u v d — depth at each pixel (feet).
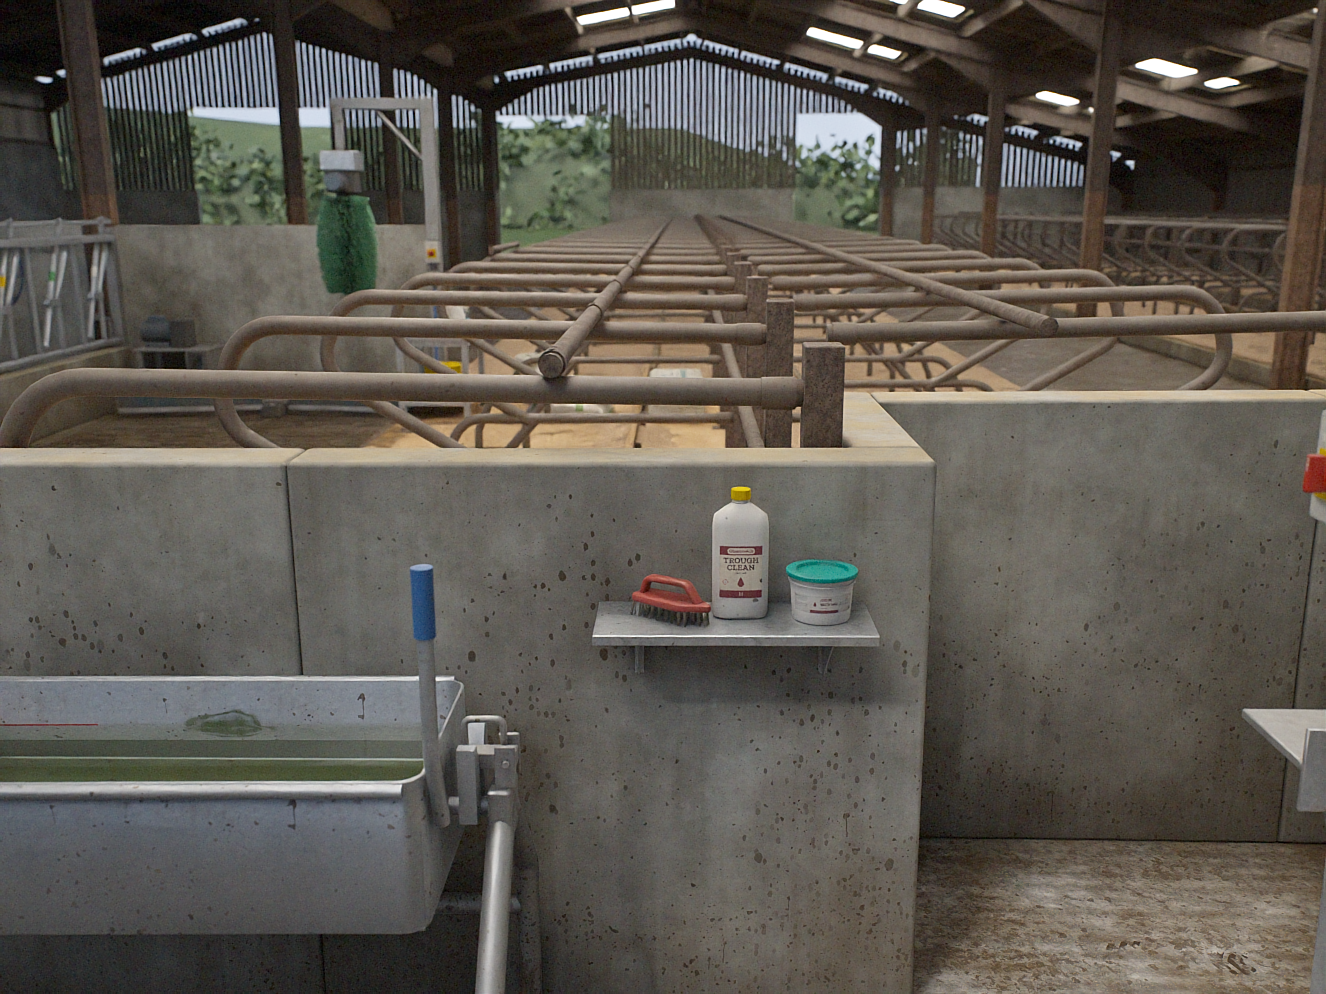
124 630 8.119
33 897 6.543
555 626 8.049
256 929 6.563
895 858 8.396
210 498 7.891
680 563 7.927
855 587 7.940
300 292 34.781
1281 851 10.871
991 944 9.510
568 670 8.121
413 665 8.136
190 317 35.020
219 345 34.777
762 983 8.650
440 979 8.697
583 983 8.681
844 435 8.631
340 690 7.731
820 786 8.281
